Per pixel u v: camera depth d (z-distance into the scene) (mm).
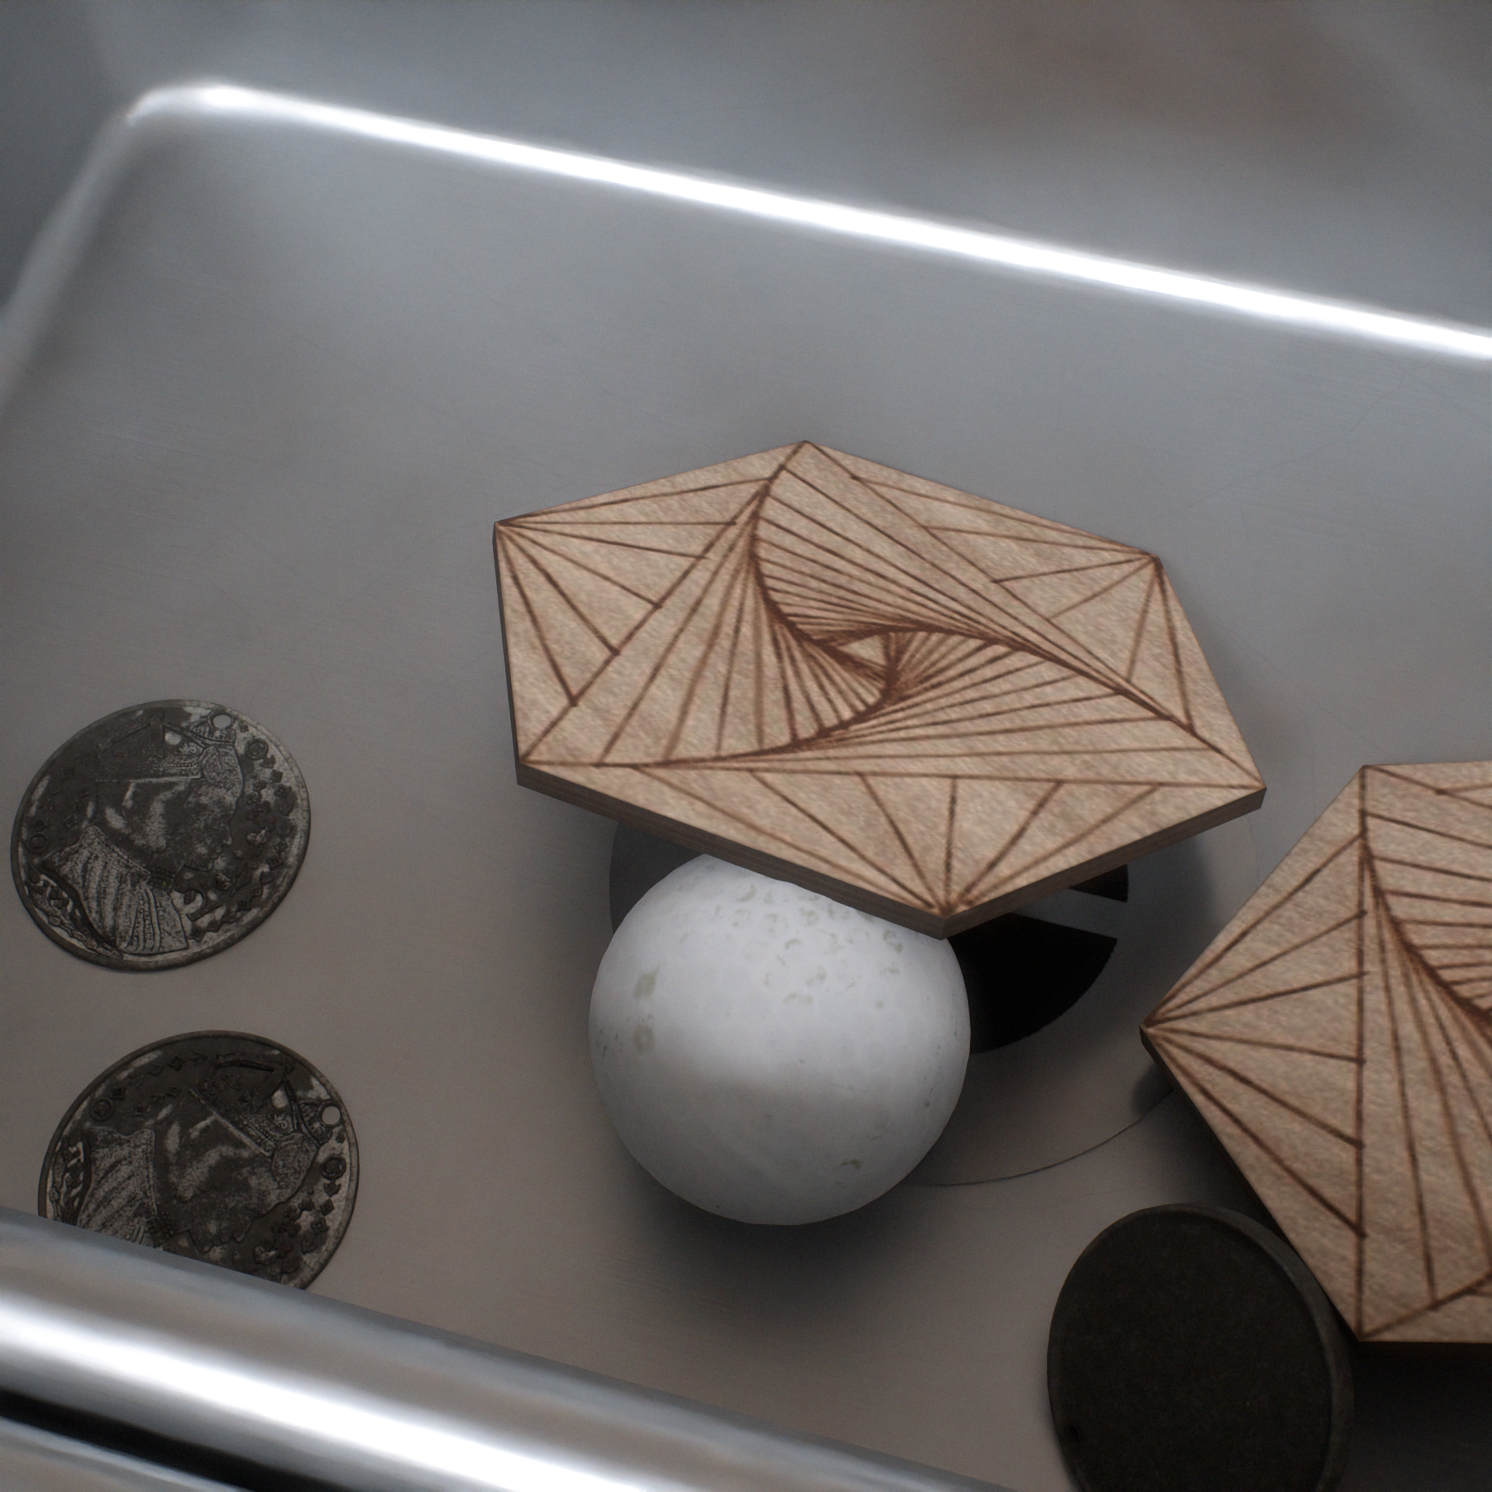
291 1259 314
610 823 340
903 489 357
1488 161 341
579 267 383
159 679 354
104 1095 325
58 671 355
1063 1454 299
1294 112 343
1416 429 363
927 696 318
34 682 354
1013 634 332
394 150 395
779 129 374
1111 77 347
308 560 361
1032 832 299
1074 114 355
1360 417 365
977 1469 299
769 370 373
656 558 334
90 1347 189
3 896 339
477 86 385
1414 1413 300
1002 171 368
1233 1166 294
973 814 300
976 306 377
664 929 290
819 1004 282
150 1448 197
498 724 348
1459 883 318
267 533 364
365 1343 188
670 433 369
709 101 373
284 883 337
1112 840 300
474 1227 315
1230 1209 312
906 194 378
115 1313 190
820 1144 284
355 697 351
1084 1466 296
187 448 371
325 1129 321
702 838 291
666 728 305
